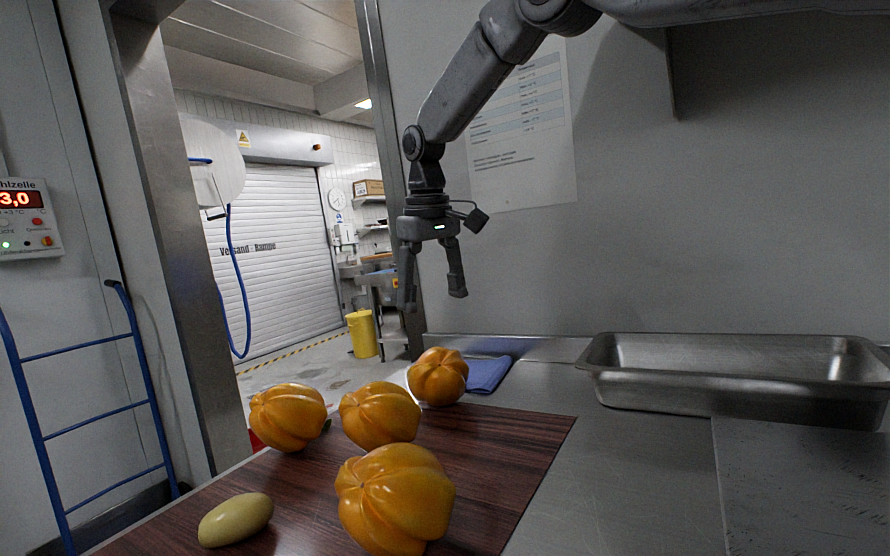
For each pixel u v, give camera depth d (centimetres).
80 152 167.6
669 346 62.2
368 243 650.9
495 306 83.8
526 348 77.6
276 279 503.0
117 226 174.9
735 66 56.4
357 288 625.8
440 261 89.0
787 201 56.2
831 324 56.2
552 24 35.8
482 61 42.8
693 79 59.2
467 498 40.5
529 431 51.6
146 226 160.4
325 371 385.2
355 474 32.7
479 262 83.8
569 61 67.6
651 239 66.1
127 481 161.6
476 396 65.0
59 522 142.8
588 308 73.7
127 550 40.0
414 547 31.9
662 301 67.0
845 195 53.0
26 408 136.9
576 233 72.3
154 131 153.8
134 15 148.7
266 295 491.1
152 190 152.3
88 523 163.4
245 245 471.1
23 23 155.1
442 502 32.7
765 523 30.8
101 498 168.1
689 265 63.9
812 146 53.8
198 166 197.0
